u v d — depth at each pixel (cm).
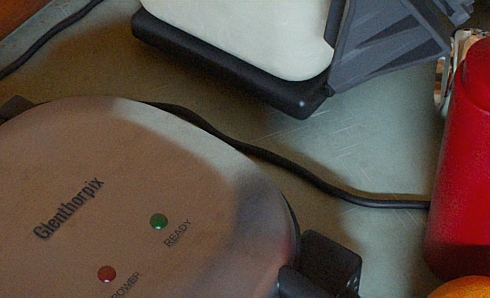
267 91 81.1
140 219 63.0
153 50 87.7
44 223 62.8
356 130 82.0
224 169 66.0
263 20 76.0
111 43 88.2
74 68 86.3
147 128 67.9
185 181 65.0
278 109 81.7
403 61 64.4
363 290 72.6
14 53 87.5
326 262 67.1
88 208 63.5
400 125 82.3
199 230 62.6
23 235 62.2
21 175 65.3
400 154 80.4
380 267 73.8
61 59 87.0
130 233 62.3
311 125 82.3
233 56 82.7
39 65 86.6
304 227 76.0
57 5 91.3
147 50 87.7
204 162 66.1
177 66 86.5
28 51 86.8
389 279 73.1
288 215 65.4
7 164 65.9
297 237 65.9
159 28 84.9
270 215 64.5
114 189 64.5
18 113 73.1
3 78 85.6
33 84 85.2
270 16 75.3
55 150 66.6
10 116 73.0
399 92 84.6
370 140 81.3
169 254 61.5
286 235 64.2
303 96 80.1
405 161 80.0
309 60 77.6
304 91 80.3
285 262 63.3
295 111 80.5
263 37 77.2
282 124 82.4
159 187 64.6
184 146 67.0
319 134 81.7
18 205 63.7
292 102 80.2
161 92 84.6
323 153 80.5
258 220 63.9
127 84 85.2
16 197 64.1
